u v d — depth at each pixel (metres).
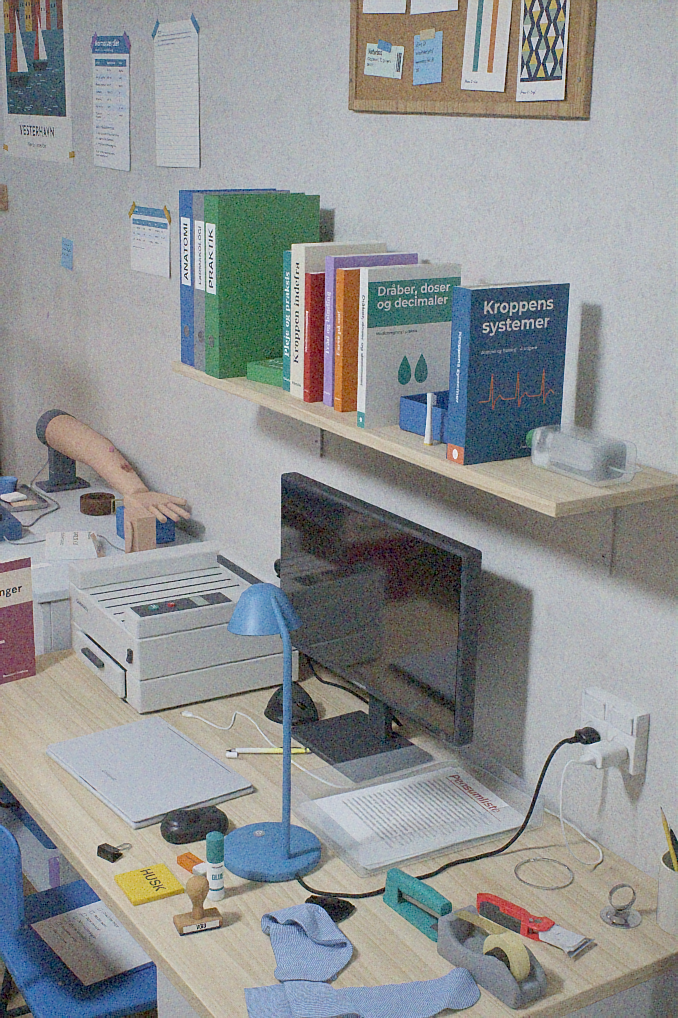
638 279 1.910
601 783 2.118
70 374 3.741
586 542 2.073
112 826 2.156
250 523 2.976
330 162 2.523
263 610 1.951
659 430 1.915
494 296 1.876
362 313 2.083
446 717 2.194
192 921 1.881
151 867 2.026
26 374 4.033
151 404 3.324
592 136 1.948
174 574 2.838
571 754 2.170
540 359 1.945
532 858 2.087
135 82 3.162
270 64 2.653
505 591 2.256
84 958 2.308
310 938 1.843
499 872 2.047
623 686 2.047
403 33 2.271
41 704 2.582
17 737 2.448
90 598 2.695
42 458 4.014
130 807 2.179
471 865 2.064
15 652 2.669
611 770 2.095
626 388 1.958
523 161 2.078
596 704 2.063
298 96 2.584
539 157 2.047
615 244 1.938
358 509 2.327
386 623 2.301
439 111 2.207
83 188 3.496
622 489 1.817
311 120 2.558
